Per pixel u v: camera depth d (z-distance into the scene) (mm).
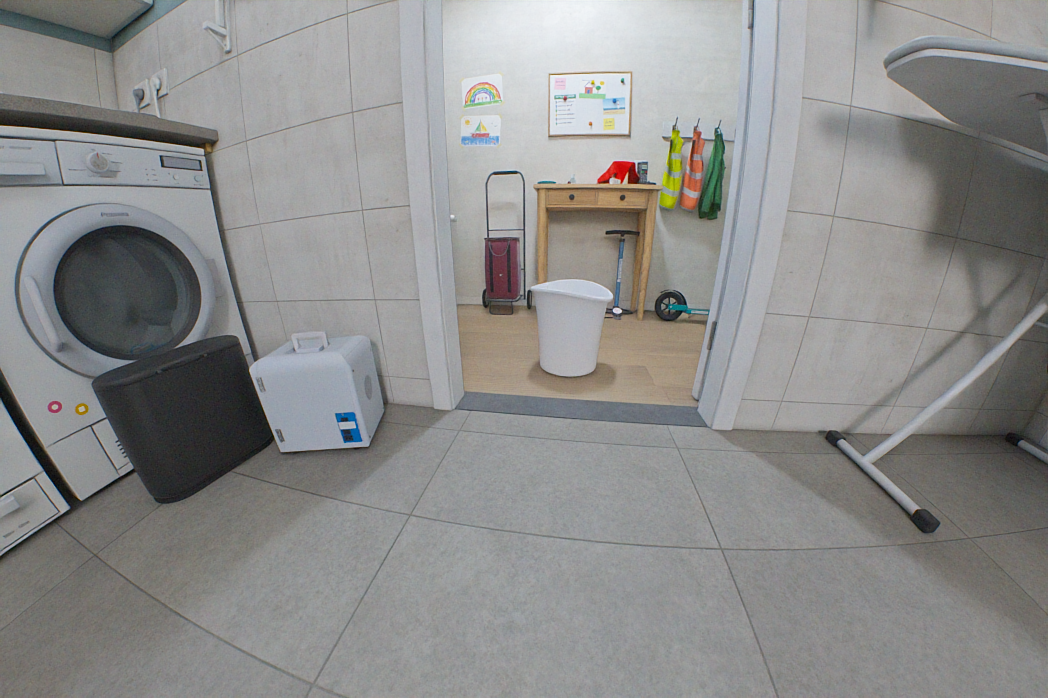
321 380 665
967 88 297
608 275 2225
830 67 465
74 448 470
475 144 2011
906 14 376
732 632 357
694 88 1658
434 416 914
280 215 795
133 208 540
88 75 592
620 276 2062
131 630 300
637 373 1198
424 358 900
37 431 400
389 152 690
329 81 636
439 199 745
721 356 788
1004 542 364
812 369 723
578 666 339
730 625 366
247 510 549
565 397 1022
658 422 869
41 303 370
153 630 310
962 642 256
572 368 1149
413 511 582
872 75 448
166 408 515
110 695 221
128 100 701
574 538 527
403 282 818
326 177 735
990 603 285
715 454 728
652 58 1630
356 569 459
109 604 321
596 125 1845
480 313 2178
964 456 606
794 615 362
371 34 582
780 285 663
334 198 754
